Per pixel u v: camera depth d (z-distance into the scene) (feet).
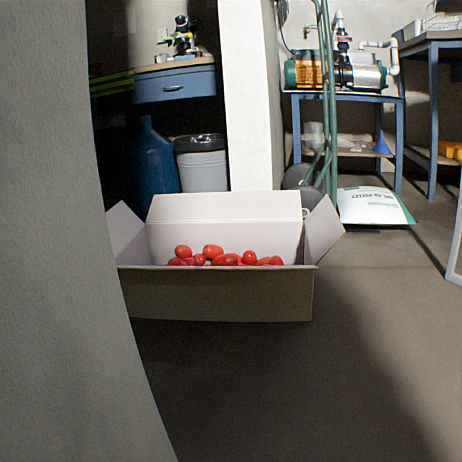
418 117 6.697
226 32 3.468
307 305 2.694
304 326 2.704
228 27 3.438
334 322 2.706
